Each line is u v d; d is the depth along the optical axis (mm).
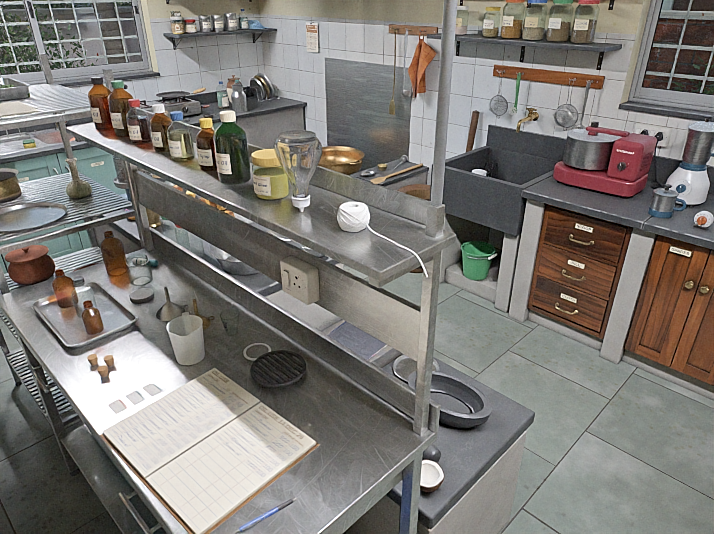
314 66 4516
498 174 3551
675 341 2534
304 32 4462
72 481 2145
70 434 2089
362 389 1372
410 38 3729
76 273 1928
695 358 2502
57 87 2225
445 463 1571
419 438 1223
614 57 2846
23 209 2075
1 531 1949
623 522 1977
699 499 2065
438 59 3625
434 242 970
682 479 2147
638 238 2493
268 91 4780
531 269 2969
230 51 4712
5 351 2560
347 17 4075
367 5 3901
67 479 2154
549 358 2844
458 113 3659
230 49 4706
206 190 1219
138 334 1590
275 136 4658
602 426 2407
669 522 1977
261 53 4941
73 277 1902
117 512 1779
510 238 3027
